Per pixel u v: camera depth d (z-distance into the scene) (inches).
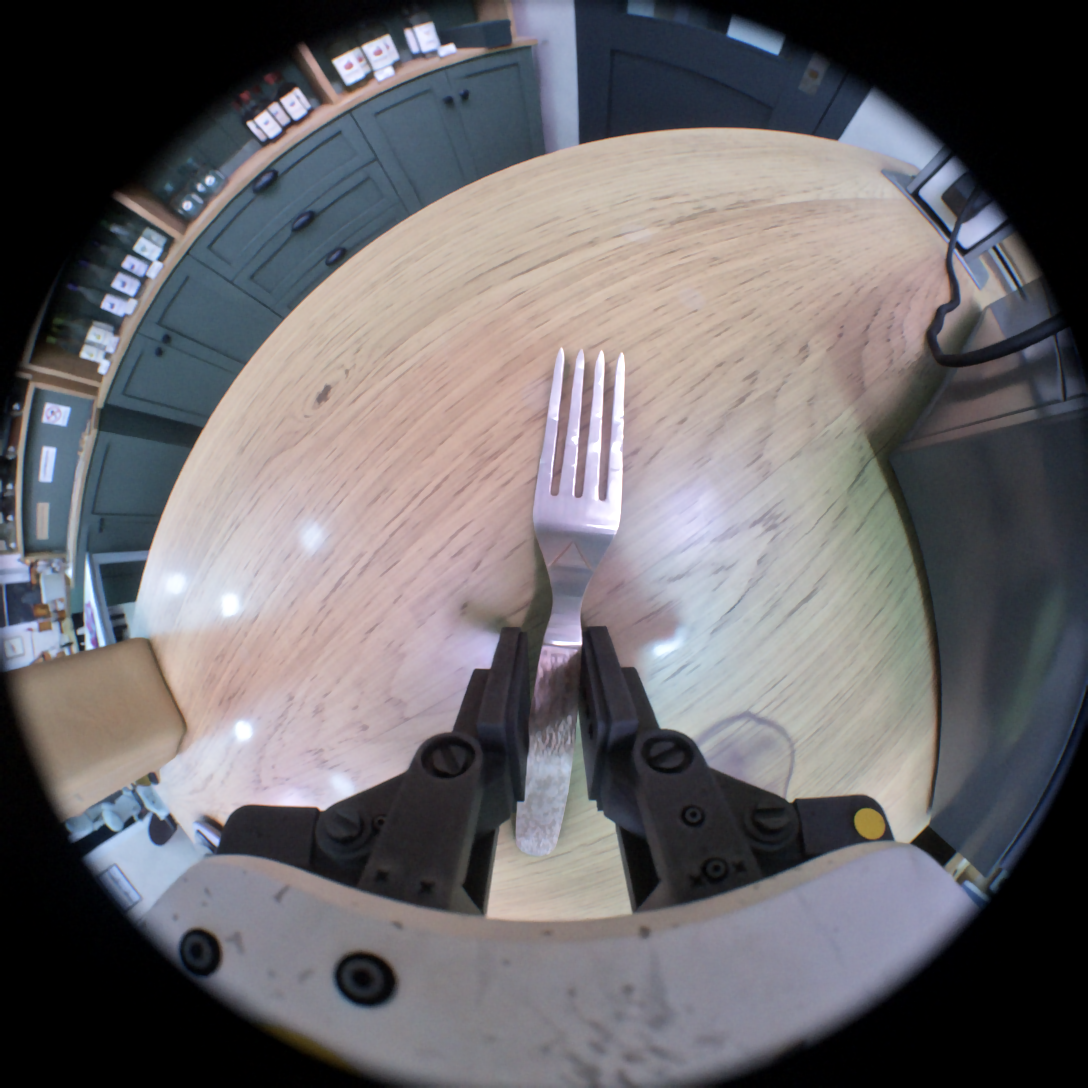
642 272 3.61
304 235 22.47
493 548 3.95
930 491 2.59
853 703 3.63
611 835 4.04
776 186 3.13
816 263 3.27
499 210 3.70
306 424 4.10
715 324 3.58
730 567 3.74
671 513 3.77
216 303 20.62
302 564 4.20
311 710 4.35
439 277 3.84
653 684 3.88
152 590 4.86
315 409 4.08
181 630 4.72
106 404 14.22
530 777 3.32
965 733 2.30
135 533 30.05
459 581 4.00
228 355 29.16
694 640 3.81
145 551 33.01
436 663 4.08
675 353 3.66
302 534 4.18
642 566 3.83
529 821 3.67
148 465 26.03
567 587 3.33
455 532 3.98
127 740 2.64
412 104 11.78
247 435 4.23
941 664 3.10
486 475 3.92
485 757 1.98
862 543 3.54
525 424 3.85
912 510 3.09
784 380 3.54
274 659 4.37
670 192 3.43
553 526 3.78
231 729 4.70
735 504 3.70
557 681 3.08
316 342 4.04
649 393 3.72
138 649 4.43
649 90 10.41
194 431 34.13
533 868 4.19
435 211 3.77
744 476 3.67
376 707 4.21
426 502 3.99
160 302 12.66
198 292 16.86
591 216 3.60
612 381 3.75
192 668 4.75
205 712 4.81
